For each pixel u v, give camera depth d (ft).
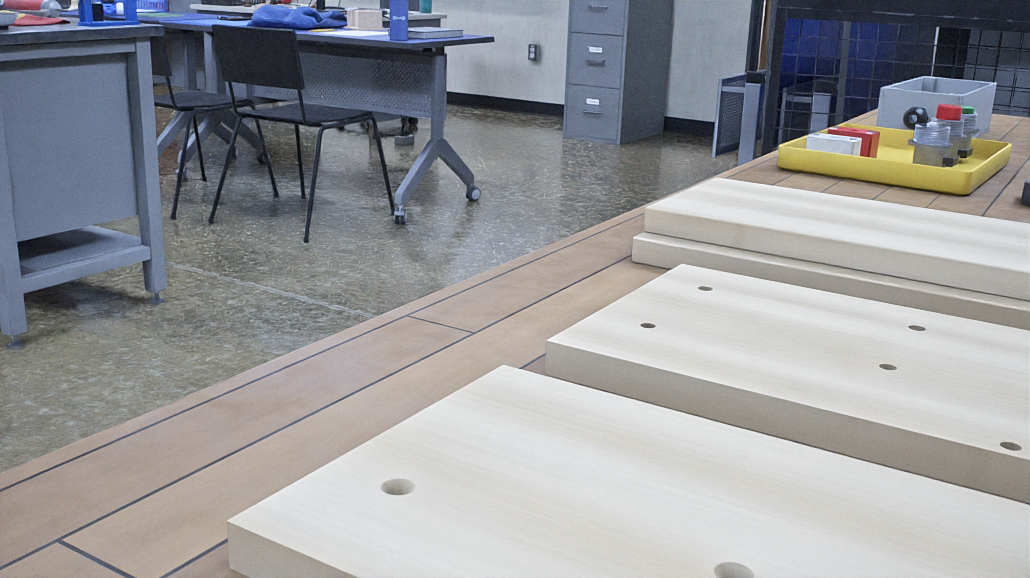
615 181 17.317
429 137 20.884
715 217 2.001
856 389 1.335
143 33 9.664
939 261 1.786
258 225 13.736
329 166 17.699
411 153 19.123
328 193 15.707
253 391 1.390
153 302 10.573
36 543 1.016
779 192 2.248
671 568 0.923
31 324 9.868
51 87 9.250
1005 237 1.932
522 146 20.249
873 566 0.936
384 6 22.712
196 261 12.057
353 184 16.381
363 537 0.955
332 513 0.994
